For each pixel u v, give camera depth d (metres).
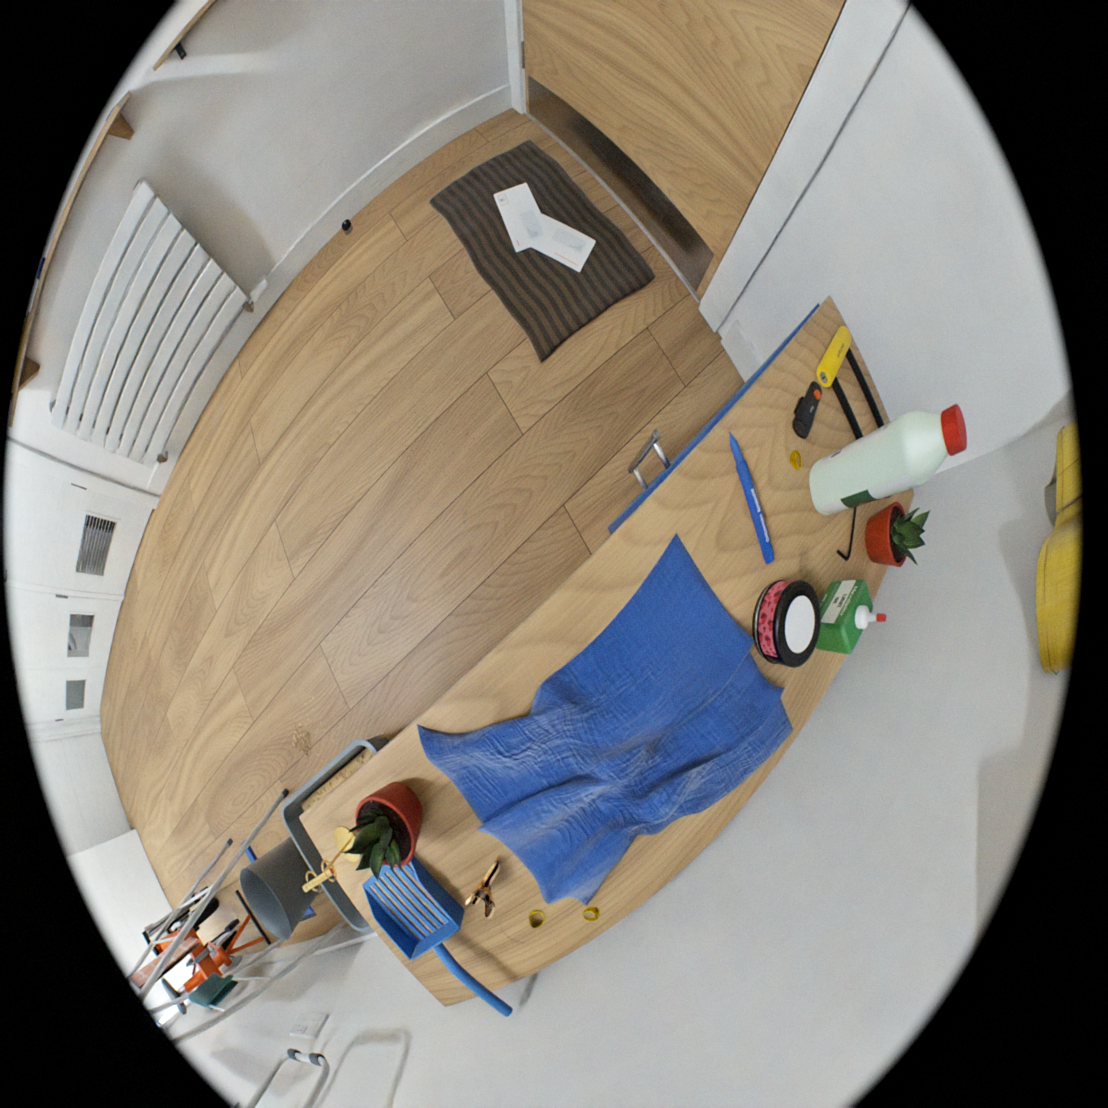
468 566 0.865
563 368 0.909
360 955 0.593
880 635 0.359
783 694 0.388
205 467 0.899
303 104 0.528
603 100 0.712
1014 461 0.144
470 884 0.368
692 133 0.573
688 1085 0.112
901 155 0.182
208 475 0.896
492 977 0.349
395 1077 0.208
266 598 0.857
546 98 0.874
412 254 0.951
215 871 0.736
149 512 0.865
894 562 0.338
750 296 0.732
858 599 0.319
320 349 0.926
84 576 0.515
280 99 0.457
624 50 0.532
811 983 0.121
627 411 0.898
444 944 0.355
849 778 0.264
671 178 0.725
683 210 0.764
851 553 0.403
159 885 0.646
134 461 0.632
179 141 0.265
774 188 0.474
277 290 0.928
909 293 0.309
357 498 0.882
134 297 0.371
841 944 0.126
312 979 0.508
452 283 0.937
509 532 0.872
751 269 0.664
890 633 0.338
